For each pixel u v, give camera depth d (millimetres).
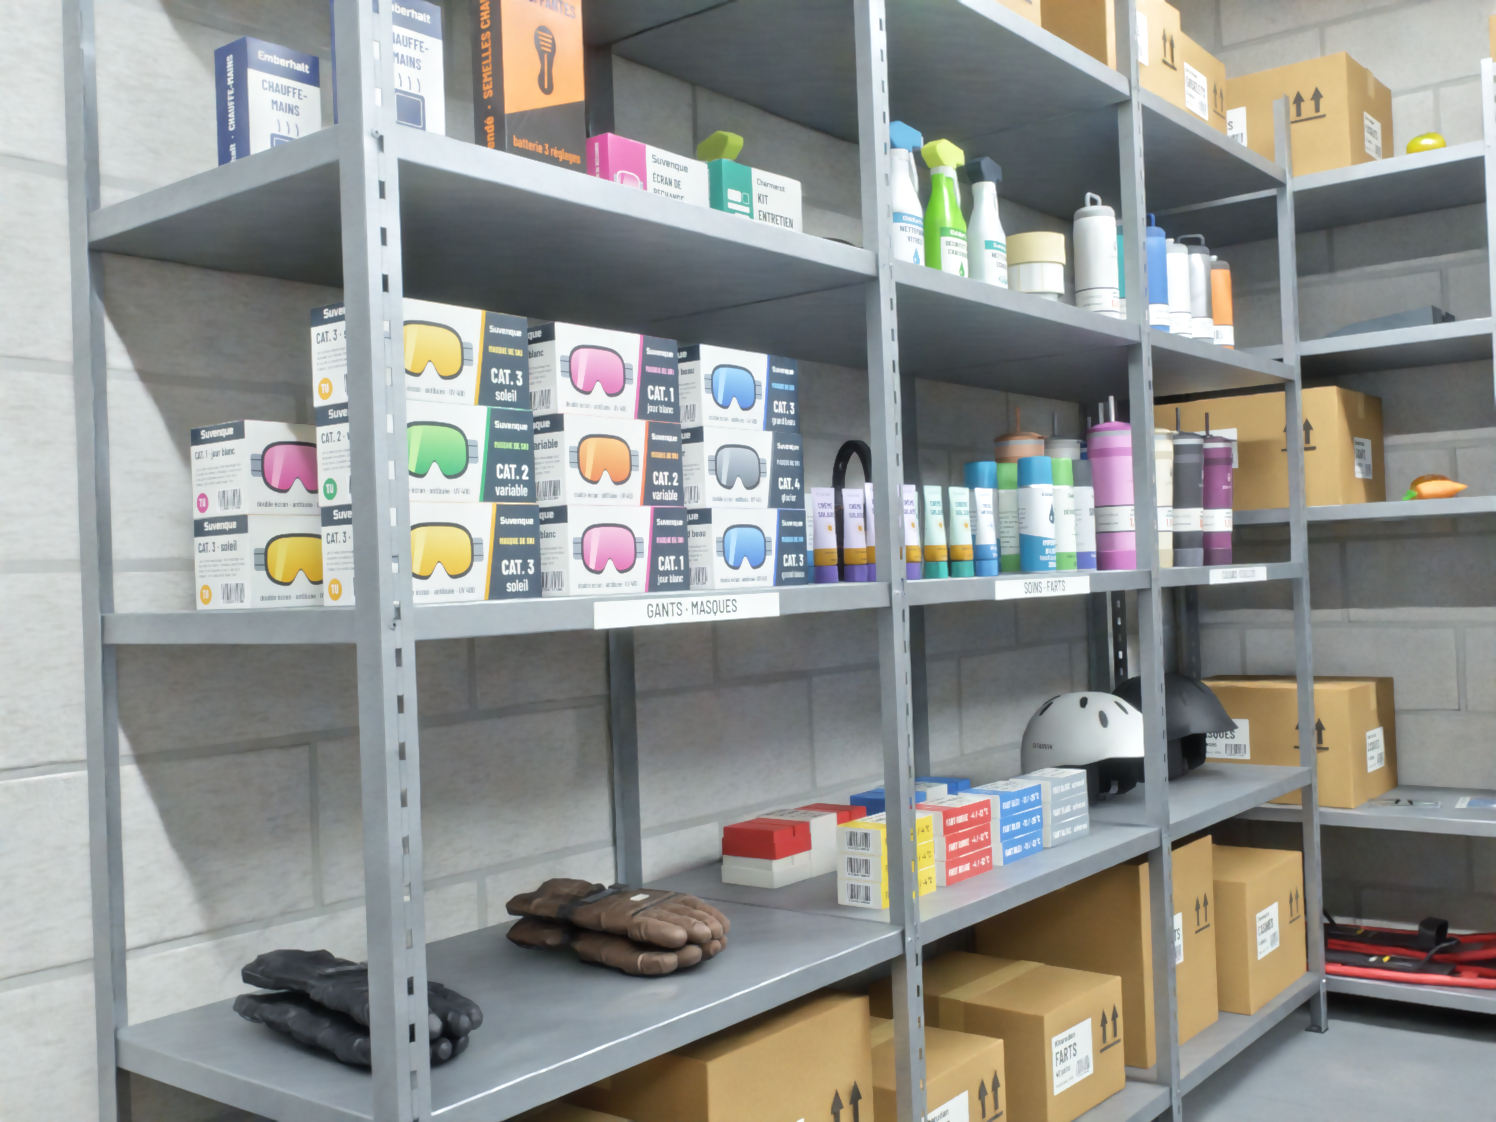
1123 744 2696
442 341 1405
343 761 1812
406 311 1372
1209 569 2726
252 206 1420
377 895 1253
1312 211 3408
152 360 1633
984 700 3060
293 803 1754
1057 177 3024
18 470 1514
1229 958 2898
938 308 2117
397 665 1882
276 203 1413
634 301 1976
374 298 1251
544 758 2076
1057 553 2428
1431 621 3477
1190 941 2760
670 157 1748
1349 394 3288
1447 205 3400
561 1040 1464
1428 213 3466
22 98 1530
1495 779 3397
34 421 1529
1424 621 3486
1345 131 3185
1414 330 3066
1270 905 2987
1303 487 3150
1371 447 3404
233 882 1688
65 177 1565
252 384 1733
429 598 1376
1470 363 3415
